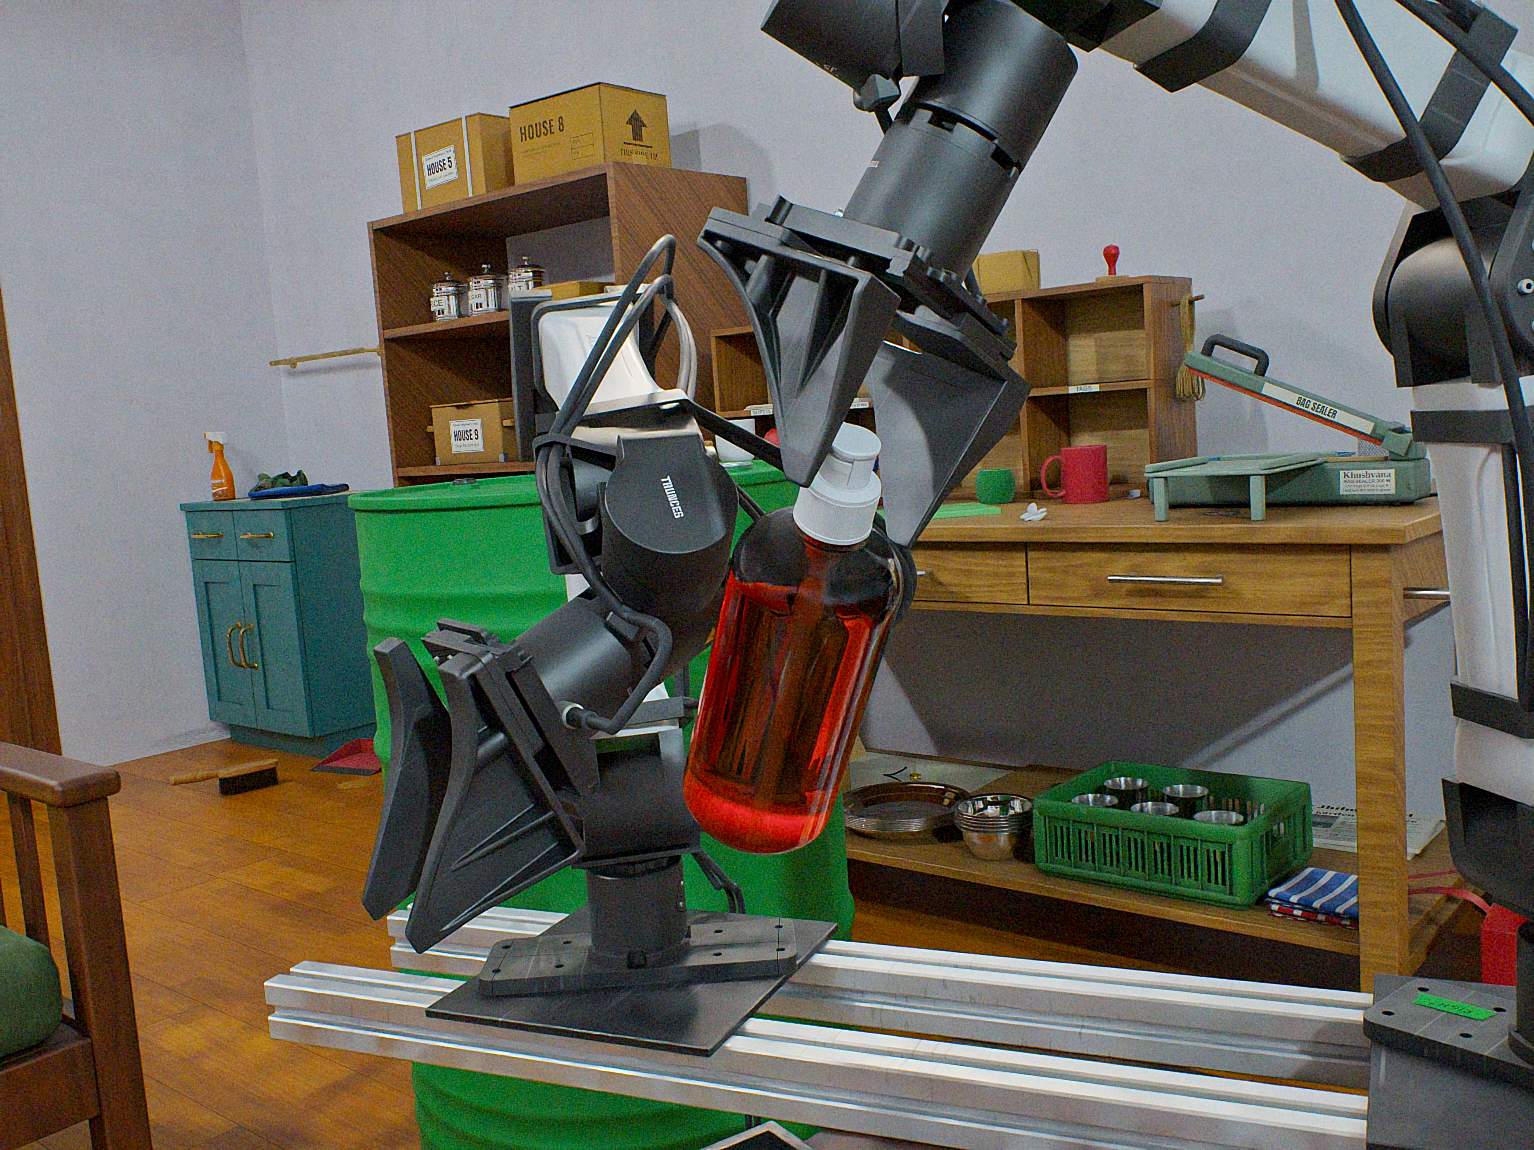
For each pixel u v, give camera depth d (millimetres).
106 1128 1583
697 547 581
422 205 3575
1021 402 581
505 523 1489
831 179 3212
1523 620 609
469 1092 1614
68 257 4288
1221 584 1898
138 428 4464
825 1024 1690
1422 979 777
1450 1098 668
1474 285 543
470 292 3540
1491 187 600
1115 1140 708
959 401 580
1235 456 2187
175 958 2677
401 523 1550
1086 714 2968
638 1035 799
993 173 553
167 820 3699
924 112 552
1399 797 1837
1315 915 2013
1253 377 2108
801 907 1645
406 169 3594
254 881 3121
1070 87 2802
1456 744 677
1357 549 1811
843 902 1753
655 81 3523
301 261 4656
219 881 3139
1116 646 2901
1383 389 2493
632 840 851
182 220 4557
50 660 4275
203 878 3170
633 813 843
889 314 513
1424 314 633
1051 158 2850
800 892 1643
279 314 4785
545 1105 1569
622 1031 806
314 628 4227
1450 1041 703
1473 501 631
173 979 2570
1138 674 2877
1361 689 1832
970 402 576
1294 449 2609
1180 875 2139
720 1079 803
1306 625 1876
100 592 4385
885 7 534
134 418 4453
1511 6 2285
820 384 525
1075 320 2704
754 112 3331
